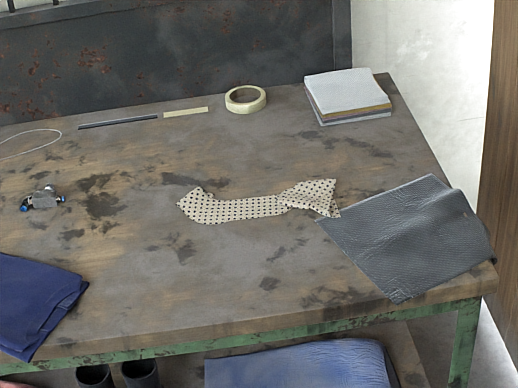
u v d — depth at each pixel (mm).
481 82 2378
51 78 2105
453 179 2595
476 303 1451
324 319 1389
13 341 1325
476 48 2303
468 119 2456
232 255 1502
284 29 2112
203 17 2060
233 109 1913
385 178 1658
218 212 1607
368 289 1398
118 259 1517
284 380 1976
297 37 2132
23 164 1815
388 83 1978
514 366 2197
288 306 1381
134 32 2059
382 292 1389
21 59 2057
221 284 1439
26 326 1361
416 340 2322
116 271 1489
